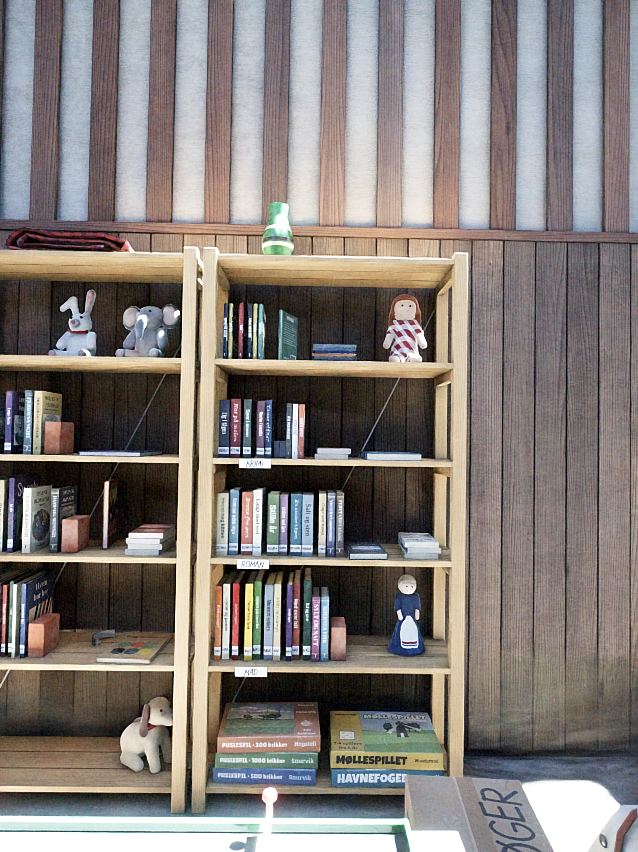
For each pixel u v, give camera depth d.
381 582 2.042
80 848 0.569
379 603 2.040
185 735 1.712
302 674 2.028
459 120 2.095
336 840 0.587
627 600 2.051
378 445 2.055
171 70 2.083
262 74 2.120
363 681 2.030
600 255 2.084
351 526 2.044
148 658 1.734
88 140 2.104
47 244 1.767
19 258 1.775
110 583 2.028
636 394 2.074
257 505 1.782
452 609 1.733
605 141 2.102
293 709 1.913
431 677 1.998
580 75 2.137
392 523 2.048
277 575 1.898
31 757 1.855
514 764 1.994
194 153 2.108
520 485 2.057
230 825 0.595
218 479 1.988
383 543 2.046
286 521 1.790
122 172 2.103
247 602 1.769
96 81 2.079
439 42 2.100
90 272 1.916
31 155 2.068
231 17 2.093
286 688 2.026
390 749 1.745
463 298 1.759
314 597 1.767
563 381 2.071
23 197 2.095
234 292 2.061
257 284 2.031
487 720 2.033
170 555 1.761
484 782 1.409
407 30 2.132
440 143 2.090
